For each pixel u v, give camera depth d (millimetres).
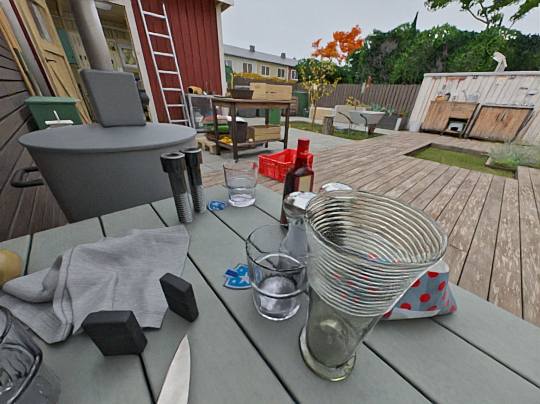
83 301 230
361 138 4976
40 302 241
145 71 3695
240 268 309
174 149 585
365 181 2335
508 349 226
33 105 1322
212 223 411
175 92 4161
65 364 194
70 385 180
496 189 2324
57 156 466
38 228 825
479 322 252
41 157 477
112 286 240
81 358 198
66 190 513
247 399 178
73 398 173
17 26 2651
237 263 319
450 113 5606
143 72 3681
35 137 503
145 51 3622
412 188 2220
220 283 284
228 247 350
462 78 5545
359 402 180
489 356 222
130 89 570
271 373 196
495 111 5016
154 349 208
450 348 224
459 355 218
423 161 3259
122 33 5011
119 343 192
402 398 184
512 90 5003
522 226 1626
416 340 230
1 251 258
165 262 309
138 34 3462
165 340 216
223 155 2976
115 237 358
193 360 202
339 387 189
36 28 2347
